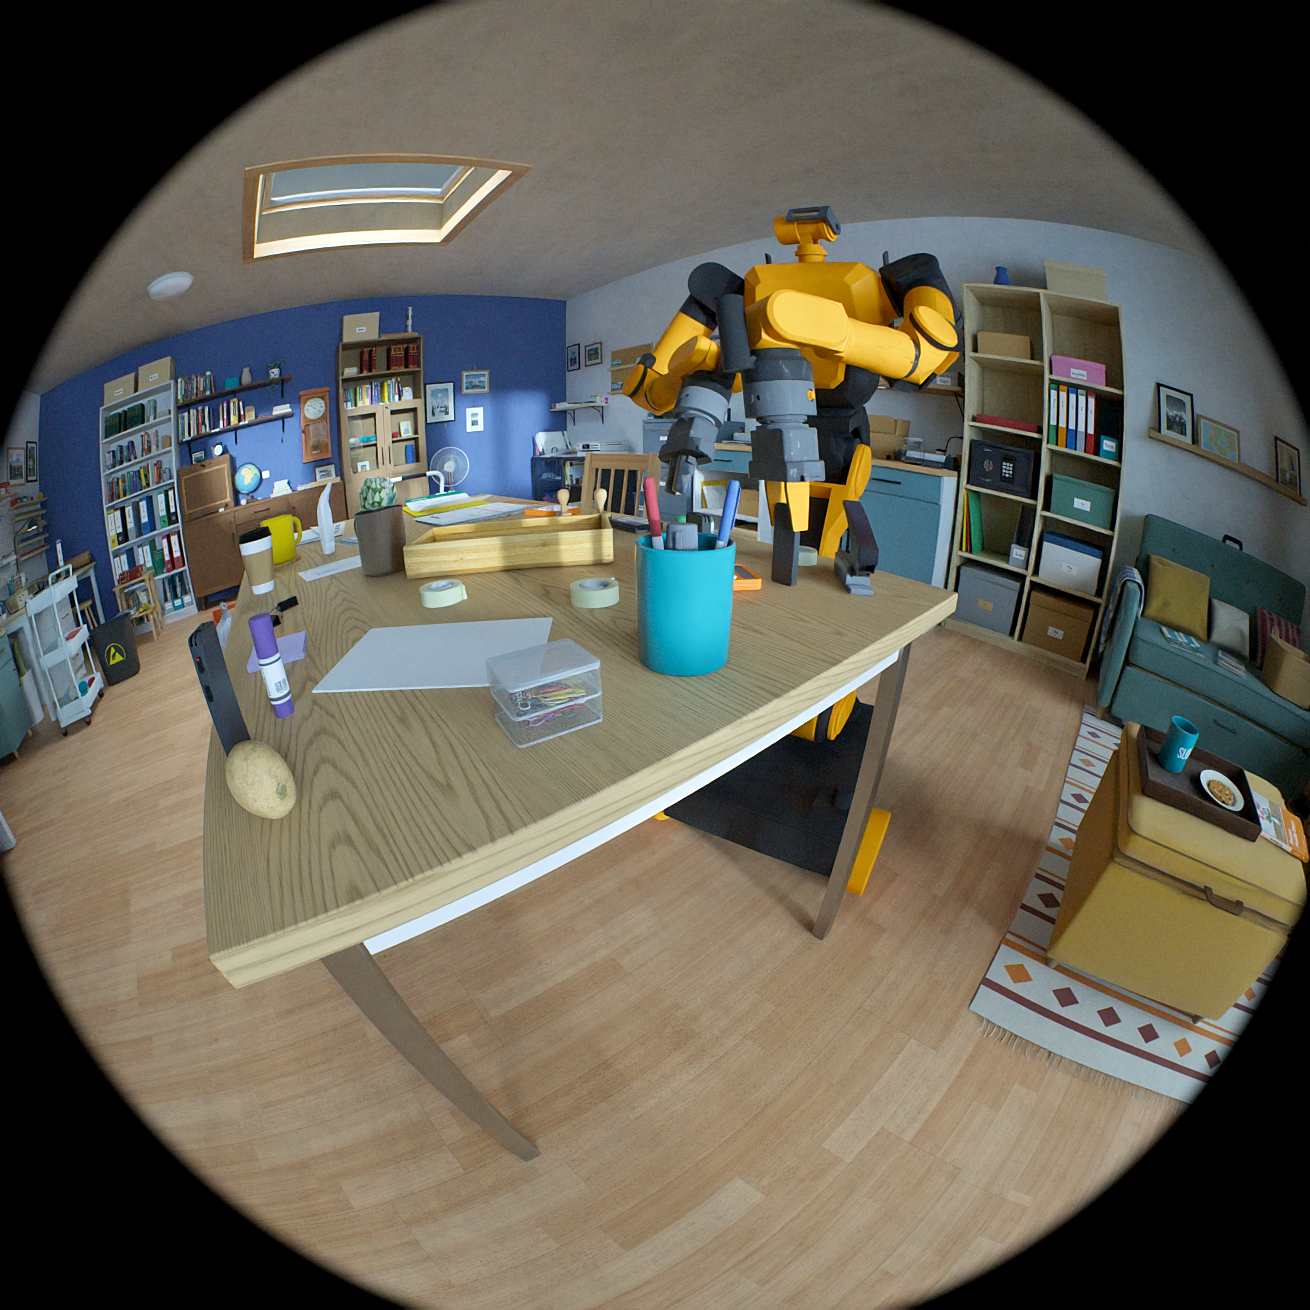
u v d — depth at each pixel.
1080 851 0.874
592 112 1.270
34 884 0.529
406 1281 0.217
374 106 0.832
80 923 0.560
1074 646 2.027
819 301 0.475
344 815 0.253
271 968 0.168
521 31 0.611
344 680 0.404
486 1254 0.321
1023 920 0.885
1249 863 0.375
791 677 0.415
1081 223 1.239
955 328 0.571
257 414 3.170
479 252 2.950
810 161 1.643
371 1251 0.253
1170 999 0.462
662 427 3.453
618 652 0.461
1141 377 1.461
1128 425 1.643
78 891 0.648
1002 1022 0.665
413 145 1.255
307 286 2.621
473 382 4.477
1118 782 0.795
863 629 0.514
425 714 0.360
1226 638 1.241
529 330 4.643
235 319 2.611
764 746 0.493
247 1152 0.330
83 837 0.844
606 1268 0.327
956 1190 0.369
